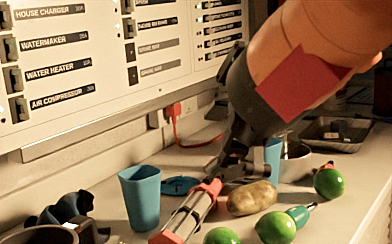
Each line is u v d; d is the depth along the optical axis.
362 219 0.776
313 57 0.303
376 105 1.335
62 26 0.724
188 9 0.996
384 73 1.283
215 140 1.218
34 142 0.712
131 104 0.879
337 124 1.186
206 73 1.084
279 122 0.376
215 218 0.817
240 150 0.445
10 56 0.651
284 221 0.689
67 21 0.731
